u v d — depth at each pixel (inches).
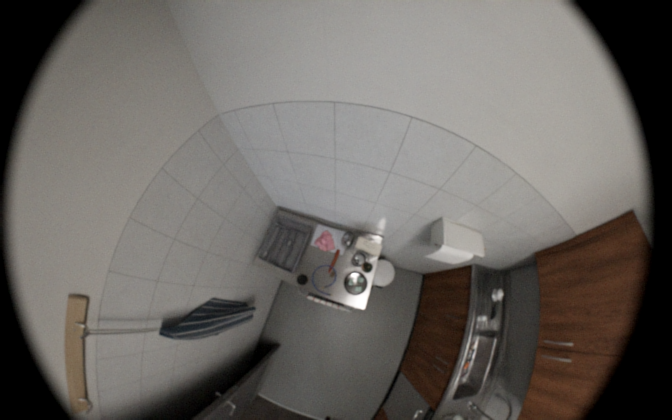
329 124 13.20
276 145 18.44
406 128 10.47
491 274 25.17
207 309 19.28
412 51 4.59
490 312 19.52
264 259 34.46
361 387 34.69
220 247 23.29
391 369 38.08
